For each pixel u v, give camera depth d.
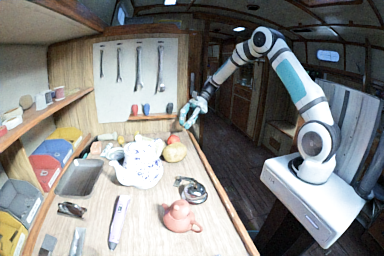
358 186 0.286
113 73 0.717
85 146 0.711
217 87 0.803
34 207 0.292
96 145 0.676
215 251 0.306
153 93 0.809
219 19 1.699
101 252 0.265
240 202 1.532
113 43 0.656
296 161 0.454
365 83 0.945
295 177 0.381
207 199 0.464
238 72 3.081
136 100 0.801
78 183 0.467
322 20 0.988
